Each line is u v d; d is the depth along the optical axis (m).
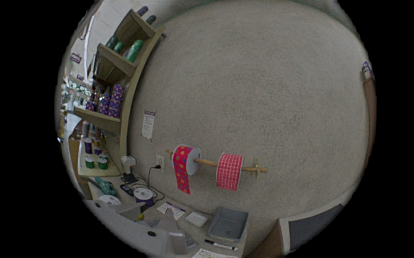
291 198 0.233
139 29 0.626
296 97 0.346
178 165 0.300
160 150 0.514
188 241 0.109
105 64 0.496
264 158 0.340
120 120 0.548
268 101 0.388
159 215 0.227
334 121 0.238
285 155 0.312
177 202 0.381
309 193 0.198
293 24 0.413
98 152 0.452
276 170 0.308
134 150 0.614
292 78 0.368
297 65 0.367
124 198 0.211
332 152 0.207
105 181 0.198
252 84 0.429
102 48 0.279
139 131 0.627
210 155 0.415
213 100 0.473
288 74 0.378
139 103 0.706
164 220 0.051
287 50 0.400
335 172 0.155
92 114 0.294
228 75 0.479
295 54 0.380
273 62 0.416
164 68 0.683
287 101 0.359
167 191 0.435
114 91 0.496
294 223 0.115
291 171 0.281
